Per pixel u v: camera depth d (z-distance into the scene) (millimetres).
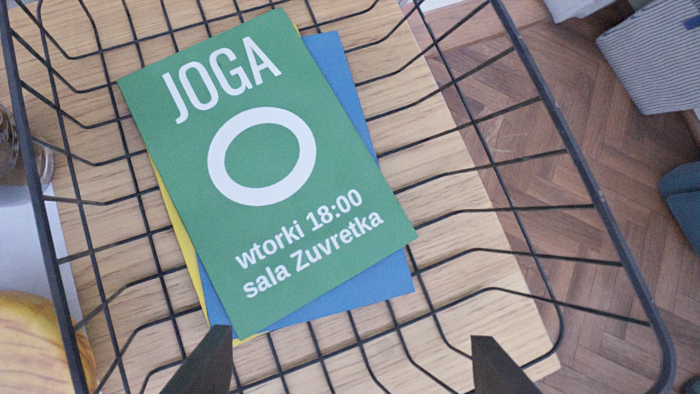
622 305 1140
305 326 300
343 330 300
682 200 1138
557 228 1201
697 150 1292
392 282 301
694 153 1289
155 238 314
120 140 335
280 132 328
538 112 1309
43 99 242
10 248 306
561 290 1148
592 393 1068
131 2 371
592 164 1264
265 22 356
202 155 321
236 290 293
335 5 379
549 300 249
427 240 321
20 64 350
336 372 291
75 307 297
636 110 1326
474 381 87
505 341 301
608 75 1360
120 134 333
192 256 303
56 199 211
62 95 344
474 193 333
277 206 312
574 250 1184
